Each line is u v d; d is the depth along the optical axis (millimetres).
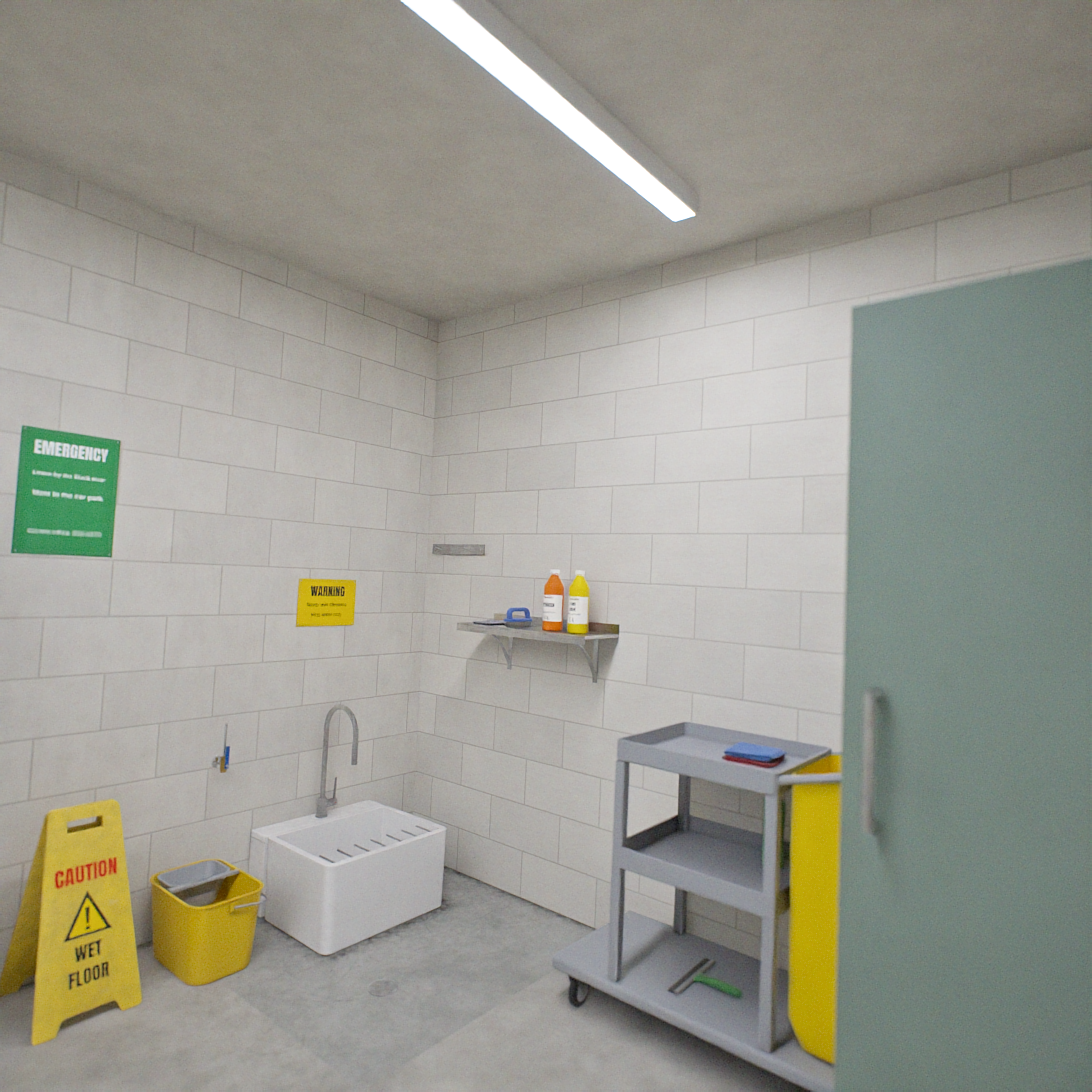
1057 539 1292
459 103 2007
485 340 3582
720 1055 2194
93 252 2549
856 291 2470
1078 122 1970
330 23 1732
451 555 3628
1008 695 1325
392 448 3568
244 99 2032
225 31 1774
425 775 3636
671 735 2596
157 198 2614
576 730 3075
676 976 2323
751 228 2638
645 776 2851
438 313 3655
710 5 1627
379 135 2172
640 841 2436
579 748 3059
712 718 2691
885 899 1439
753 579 2629
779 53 1764
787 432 2587
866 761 1422
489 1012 2356
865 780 1421
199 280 2836
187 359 2801
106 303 2581
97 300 2559
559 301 3299
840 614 2429
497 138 2161
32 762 2410
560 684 3145
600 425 3106
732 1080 2086
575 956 2417
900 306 1498
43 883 2208
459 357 3692
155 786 2711
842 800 1507
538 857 3155
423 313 3665
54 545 2455
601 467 3088
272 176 2430
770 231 2654
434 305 3547
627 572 2969
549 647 3197
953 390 1421
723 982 2255
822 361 2526
